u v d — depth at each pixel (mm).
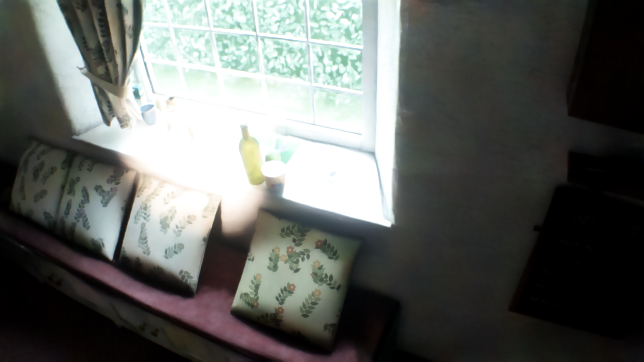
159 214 1869
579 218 1189
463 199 1355
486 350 1787
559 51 961
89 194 2018
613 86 839
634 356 1445
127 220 2194
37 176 2158
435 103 1192
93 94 2042
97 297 2053
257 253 1716
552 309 1453
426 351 1972
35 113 2134
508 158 1197
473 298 1613
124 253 1923
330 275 1615
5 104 2233
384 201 1651
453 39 1058
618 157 1045
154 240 1857
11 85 2080
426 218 1468
